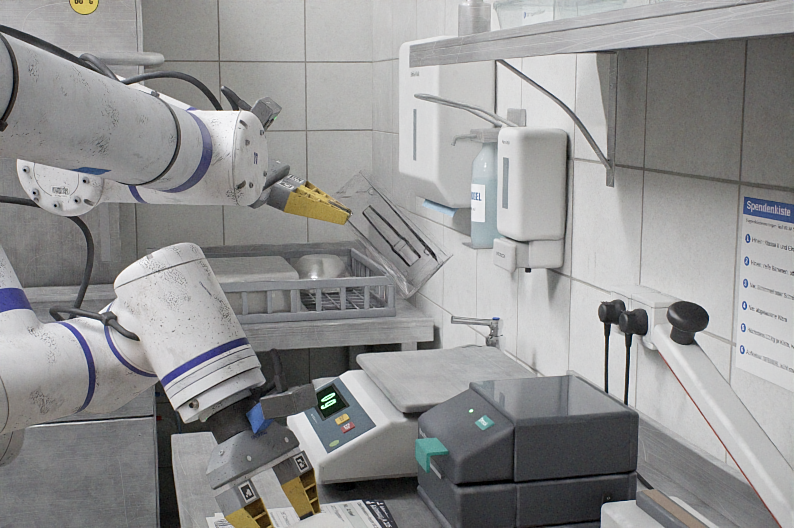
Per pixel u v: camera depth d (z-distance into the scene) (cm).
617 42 94.1
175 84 306.8
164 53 304.8
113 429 239.9
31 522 238.6
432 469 128.2
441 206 227.9
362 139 322.2
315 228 322.8
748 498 124.8
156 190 112.4
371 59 319.2
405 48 231.1
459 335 244.6
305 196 124.2
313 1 312.6
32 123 77.0
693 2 81.4
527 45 114.9
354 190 323.9
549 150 178.9
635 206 157.6
